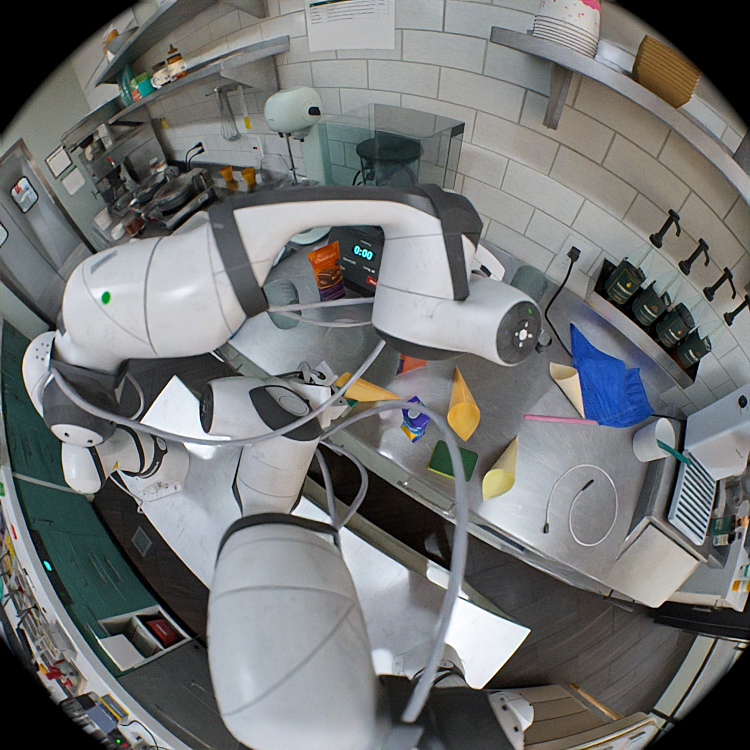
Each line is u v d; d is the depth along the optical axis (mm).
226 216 186
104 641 483
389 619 560
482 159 565
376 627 552
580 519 570
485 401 690
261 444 344
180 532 627
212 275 190
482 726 77
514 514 588
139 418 1606
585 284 667
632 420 653
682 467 517
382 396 675
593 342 754
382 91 508
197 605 1177
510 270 796
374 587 594
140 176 1056
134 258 163
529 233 668
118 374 214
